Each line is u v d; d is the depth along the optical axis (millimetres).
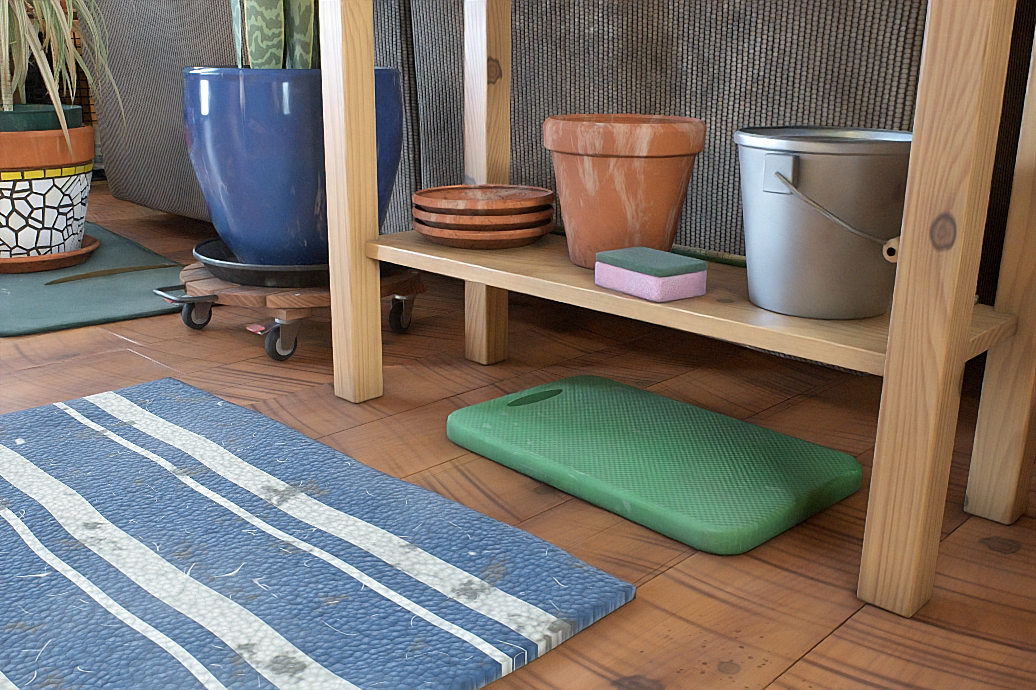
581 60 1378
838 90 1141
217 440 1101
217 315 1643
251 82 1318
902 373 744
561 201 1062
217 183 1390
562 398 1186
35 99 3156
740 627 769
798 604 802
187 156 2198
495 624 748
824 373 1384
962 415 1228
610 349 1482
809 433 1164
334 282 1219
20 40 1954
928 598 803
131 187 2427
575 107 1406
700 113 1271
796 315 879
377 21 1652
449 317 1648
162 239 2283
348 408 1226
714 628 767
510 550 858
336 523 914
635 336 1551
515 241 1154
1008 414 917
